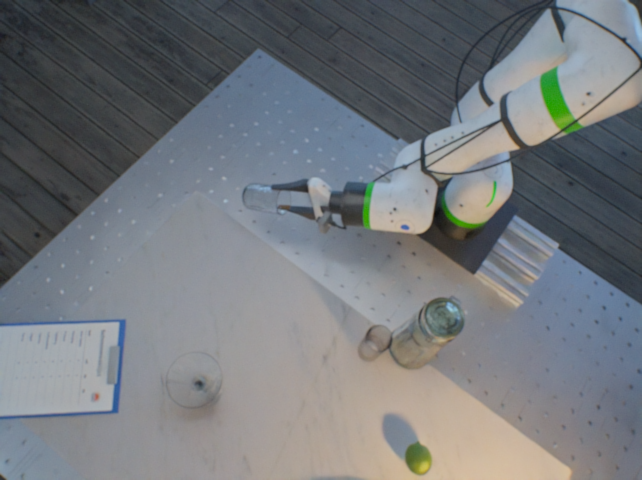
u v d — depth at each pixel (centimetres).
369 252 145.7
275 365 132.1
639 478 129.1
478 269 141.5
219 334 133.9
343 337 136.2
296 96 163.3
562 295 145.6
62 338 130.0
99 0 261.4
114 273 137.6
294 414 128.1
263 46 259.2
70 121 234.5
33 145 228.5
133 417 124.9
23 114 233.9
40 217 216.5
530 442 130.1
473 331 139.7
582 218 237.0
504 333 140.2
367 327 137.7
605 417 134.0
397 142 155.5
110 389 126.4
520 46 113.5
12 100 236.1
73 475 119.4
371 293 141.4
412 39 268.2
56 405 124.1
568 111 94.5
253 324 135.5
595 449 130.9
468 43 270.7
